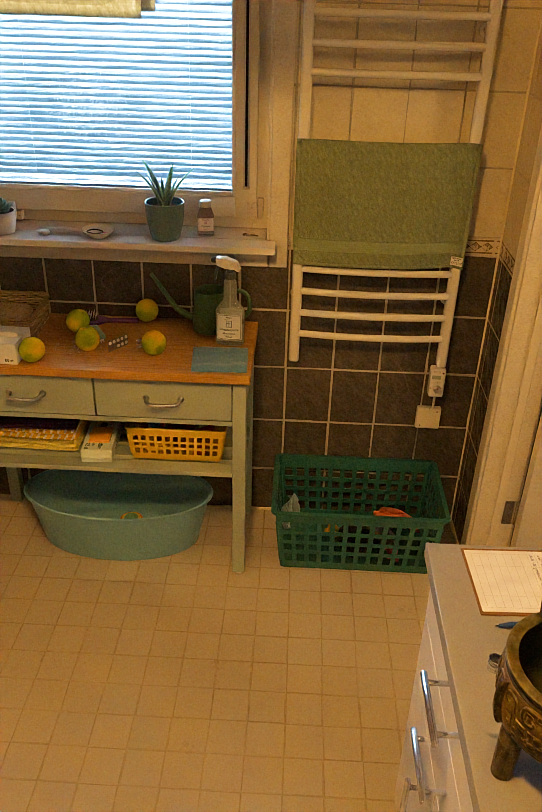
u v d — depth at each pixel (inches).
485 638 46.77
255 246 88.63
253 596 96.03
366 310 95.26
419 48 76.75
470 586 50.65
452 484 107.71
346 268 88.91
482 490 94.56
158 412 87.73
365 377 99.94
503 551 53.54
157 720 80.10
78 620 91.86
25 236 89.74
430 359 98.21
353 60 81.23
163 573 99.21
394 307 94.91
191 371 84.26
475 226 89.41
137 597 95.40
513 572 51.71
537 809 37.35
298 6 78.92
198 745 77.67
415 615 93.90
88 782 73.91
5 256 93.58
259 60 85.44
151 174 87.91
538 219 77.65
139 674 85.16
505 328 85.04
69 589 96.32
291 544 98.25
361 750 77.64
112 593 95.89
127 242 88.76
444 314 91.66
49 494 105.71
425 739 51.23
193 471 91.86
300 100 80.42
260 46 84.73
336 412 102.77
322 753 77.23
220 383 84.31
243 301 95.45
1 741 77.55
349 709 81.86
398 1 78.28
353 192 83.66
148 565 100.46
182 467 92.51
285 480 108.71
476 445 97.78
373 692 83.84
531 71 80.90
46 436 94.14
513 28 79.02
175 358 87.10
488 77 78.39
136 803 72.20
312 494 109.70
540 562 52.64
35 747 77.03
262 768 75.64
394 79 81.96
